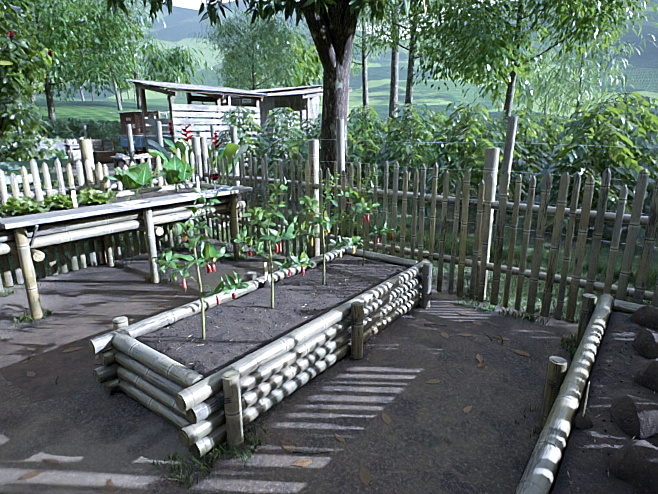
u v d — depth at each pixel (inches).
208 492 62.99
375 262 132.52
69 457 69.68
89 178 155.82
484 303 129.80
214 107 404.14
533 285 117.41
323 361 92.76
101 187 159.67
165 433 75.28
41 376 92.44
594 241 106.40
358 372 93.60
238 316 94.63
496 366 95.65
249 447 71.85
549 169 202.55
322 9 206.05
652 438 57.43
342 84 220.52
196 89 412.28
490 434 74.60
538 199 199.50
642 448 50.85
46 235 121.60
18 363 97.57
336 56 215.48
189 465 68.15
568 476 51.66
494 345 104.79
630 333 86.70
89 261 168.83
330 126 227.02
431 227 132.02
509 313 122.63
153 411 78.84
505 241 198.73
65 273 157.78
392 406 82.14
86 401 84.13
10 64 281.07
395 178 135.91
